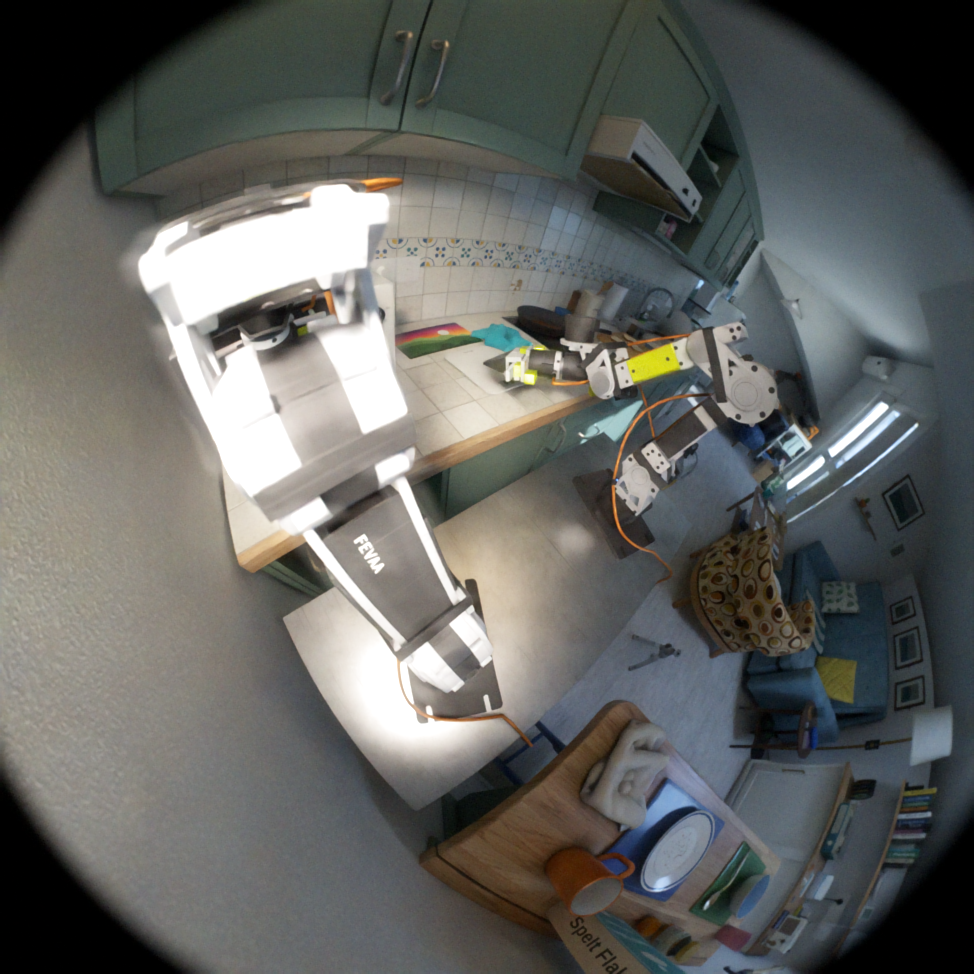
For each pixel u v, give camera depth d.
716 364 0.255
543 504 0.541
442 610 0.214
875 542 0.955
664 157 0.243
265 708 0.196
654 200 0.456
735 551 1.234
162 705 0.068
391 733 0.282
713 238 0.762
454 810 0.367
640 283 1.318
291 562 0.506
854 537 1.155
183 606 0.158
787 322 2.525
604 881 0.124
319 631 0.330
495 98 0.130
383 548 0.151
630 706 0.334
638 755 0.265
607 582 0.482
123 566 0.090
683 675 1.230
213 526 0.296
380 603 0.164
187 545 0.208
